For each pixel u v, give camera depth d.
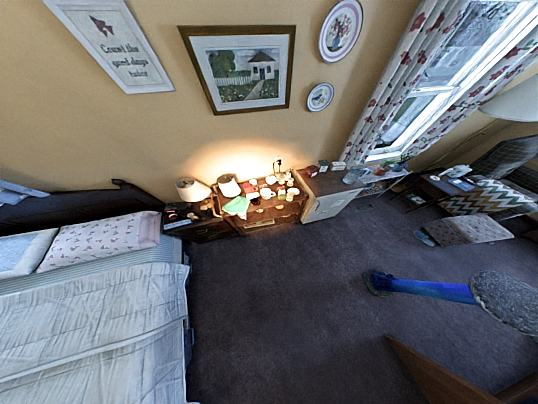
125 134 0.769
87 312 0.837
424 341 1.195
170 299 1.001
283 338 1.208
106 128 0.723
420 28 0.609
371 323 1.267
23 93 0.553
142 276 0.954
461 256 1.625
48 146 0.728
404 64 0.733
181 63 0.589
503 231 1.405
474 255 1.631
